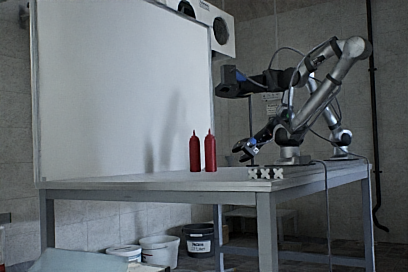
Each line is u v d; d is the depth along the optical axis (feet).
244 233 14.084
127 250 9.164
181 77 8.288
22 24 8.049
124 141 6.833
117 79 6.768
